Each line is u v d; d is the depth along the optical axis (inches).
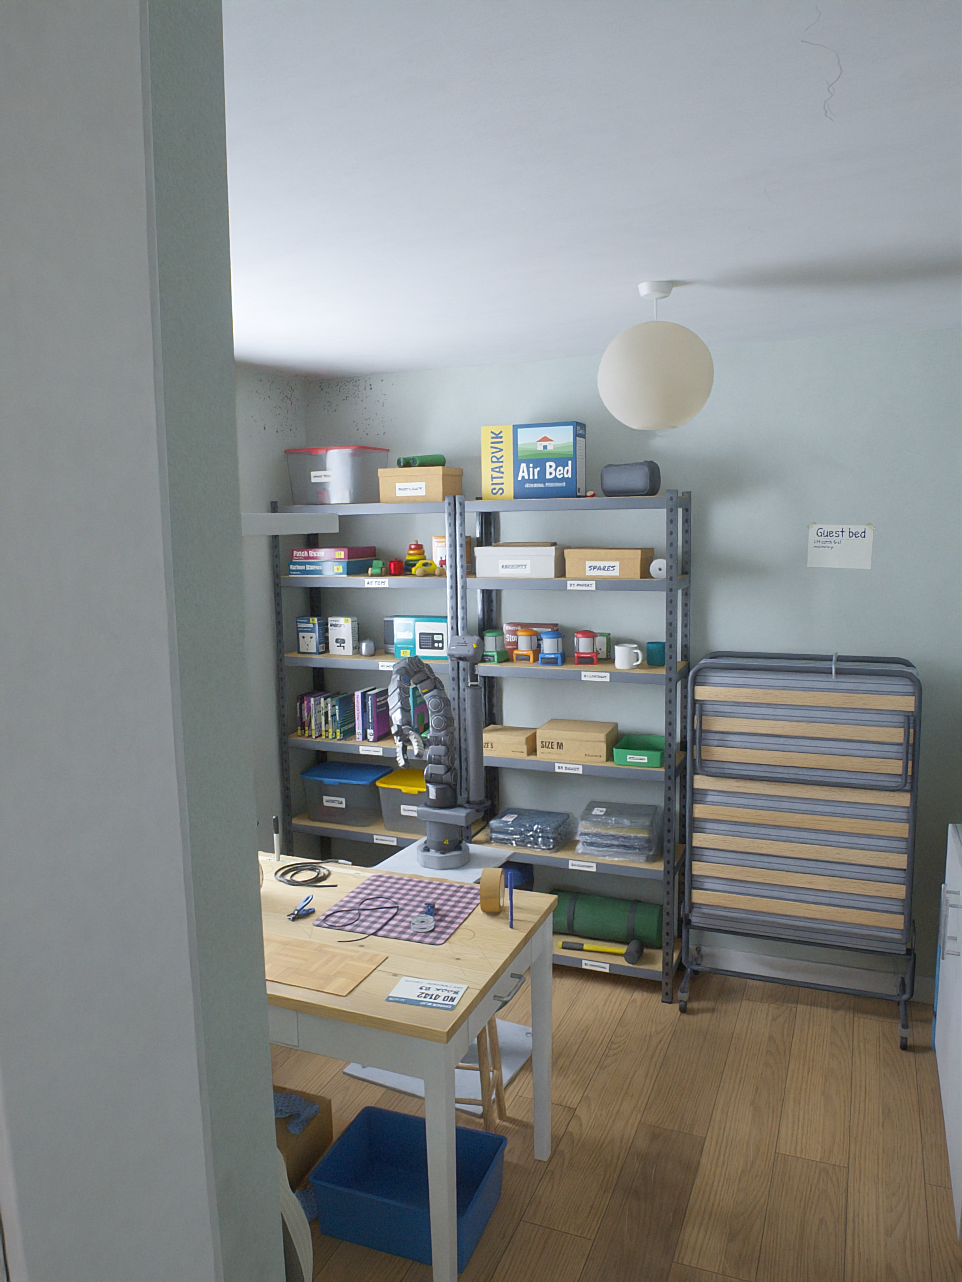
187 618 24.02
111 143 13.36
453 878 108.22
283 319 105.99
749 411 126.69
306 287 91.70
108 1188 13.88
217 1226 16.79
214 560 24.96
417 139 56.19
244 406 138.53
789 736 117.43
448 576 133.68
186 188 23.36
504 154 58.83
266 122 53.15
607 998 130.47
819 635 126.73
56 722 12.84
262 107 51.15
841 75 48.14
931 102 51.30
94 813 13.54
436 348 126.25
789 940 124.03
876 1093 106.70
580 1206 90.10
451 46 44.89
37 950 12.61
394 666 108.25
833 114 53.02
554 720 138.38
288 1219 30.05
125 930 14.18
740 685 119.04
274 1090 100.41
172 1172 15.26
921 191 65.98
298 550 143.60
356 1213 84.68
